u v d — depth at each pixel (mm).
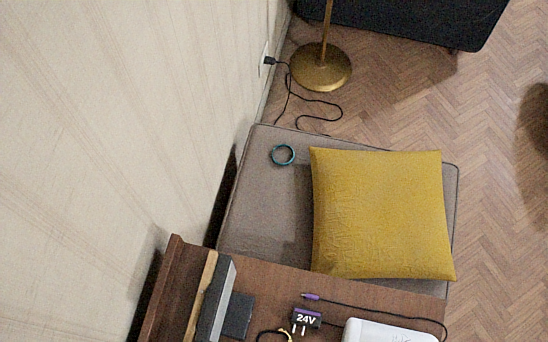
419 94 2083
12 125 437
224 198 1637
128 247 825
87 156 609
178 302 972
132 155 761
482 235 1808
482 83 2116
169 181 986
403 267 1258
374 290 986
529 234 1809
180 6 821
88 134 599
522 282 1727
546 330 1646
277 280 994
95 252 691
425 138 1989
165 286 938
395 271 1262
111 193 709
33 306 537
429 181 1341
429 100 2071
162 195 959
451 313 1681
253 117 1877
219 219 1627
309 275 999
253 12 1439
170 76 856
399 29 2038
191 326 923
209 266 976
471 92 2093
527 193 1884
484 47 2207
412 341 875
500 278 1735
